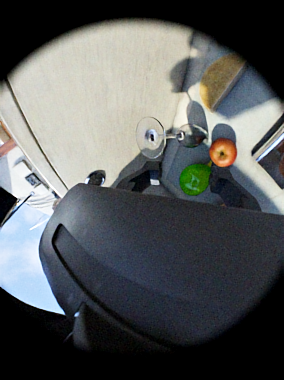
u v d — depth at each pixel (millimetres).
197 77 90
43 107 58
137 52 50
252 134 73
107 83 82
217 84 64
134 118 166
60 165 143
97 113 118
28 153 82
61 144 118
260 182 88
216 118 122
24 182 432
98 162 203
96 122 130
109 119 140
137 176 67
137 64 69
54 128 91
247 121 70
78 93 74
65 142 120
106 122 142
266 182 75
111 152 205
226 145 107
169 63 76
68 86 58
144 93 124
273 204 65
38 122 67
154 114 180
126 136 194
